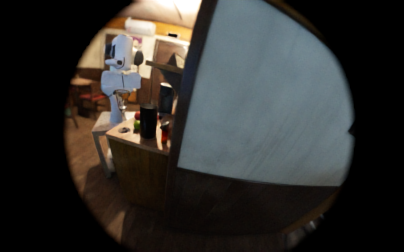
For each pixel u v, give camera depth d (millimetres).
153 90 2938
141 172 621
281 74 245
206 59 232
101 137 1394
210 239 780
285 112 294
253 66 239
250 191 477
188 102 271
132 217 738
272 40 209
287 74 245
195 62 227
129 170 616
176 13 1639
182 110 280
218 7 180
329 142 355
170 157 355
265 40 210
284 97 273
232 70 244
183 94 261
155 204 822
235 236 845
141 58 529
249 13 184
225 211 576
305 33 194
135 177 648
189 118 300
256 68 241
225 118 302
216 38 211
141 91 2878
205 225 697
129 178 656
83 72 1984
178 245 674
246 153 363
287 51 218
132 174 634
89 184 789
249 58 231
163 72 421
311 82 251
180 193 473
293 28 192
